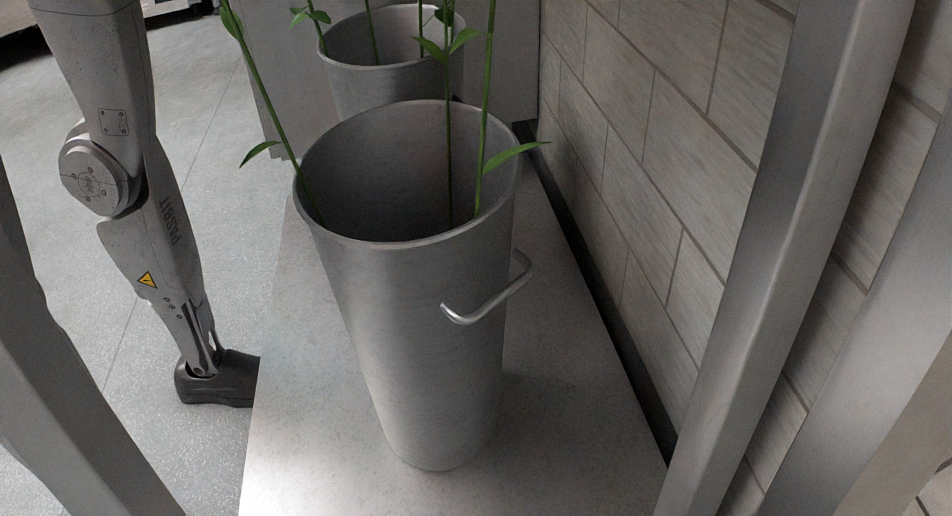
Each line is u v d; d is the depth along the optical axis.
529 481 0.555
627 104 0.591
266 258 0.989
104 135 0.500
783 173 0.269
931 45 0.219
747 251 0.310
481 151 0.340
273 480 0.569
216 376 0.731
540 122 0.982
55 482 0.261
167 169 0.583
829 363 0.323
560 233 0.844
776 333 0.317
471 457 0.572
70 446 0.249
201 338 0.696
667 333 0.565
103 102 0.480
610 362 0.659
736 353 0.335
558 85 0.840
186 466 0.685
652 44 0.512
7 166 1.367
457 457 0.556
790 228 0.269
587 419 0.603
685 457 0.427
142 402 0.762
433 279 0.388
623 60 0.585
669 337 0.561
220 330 0.862
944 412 0.285
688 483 0.427
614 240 0.686
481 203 0.538
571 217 0.863
